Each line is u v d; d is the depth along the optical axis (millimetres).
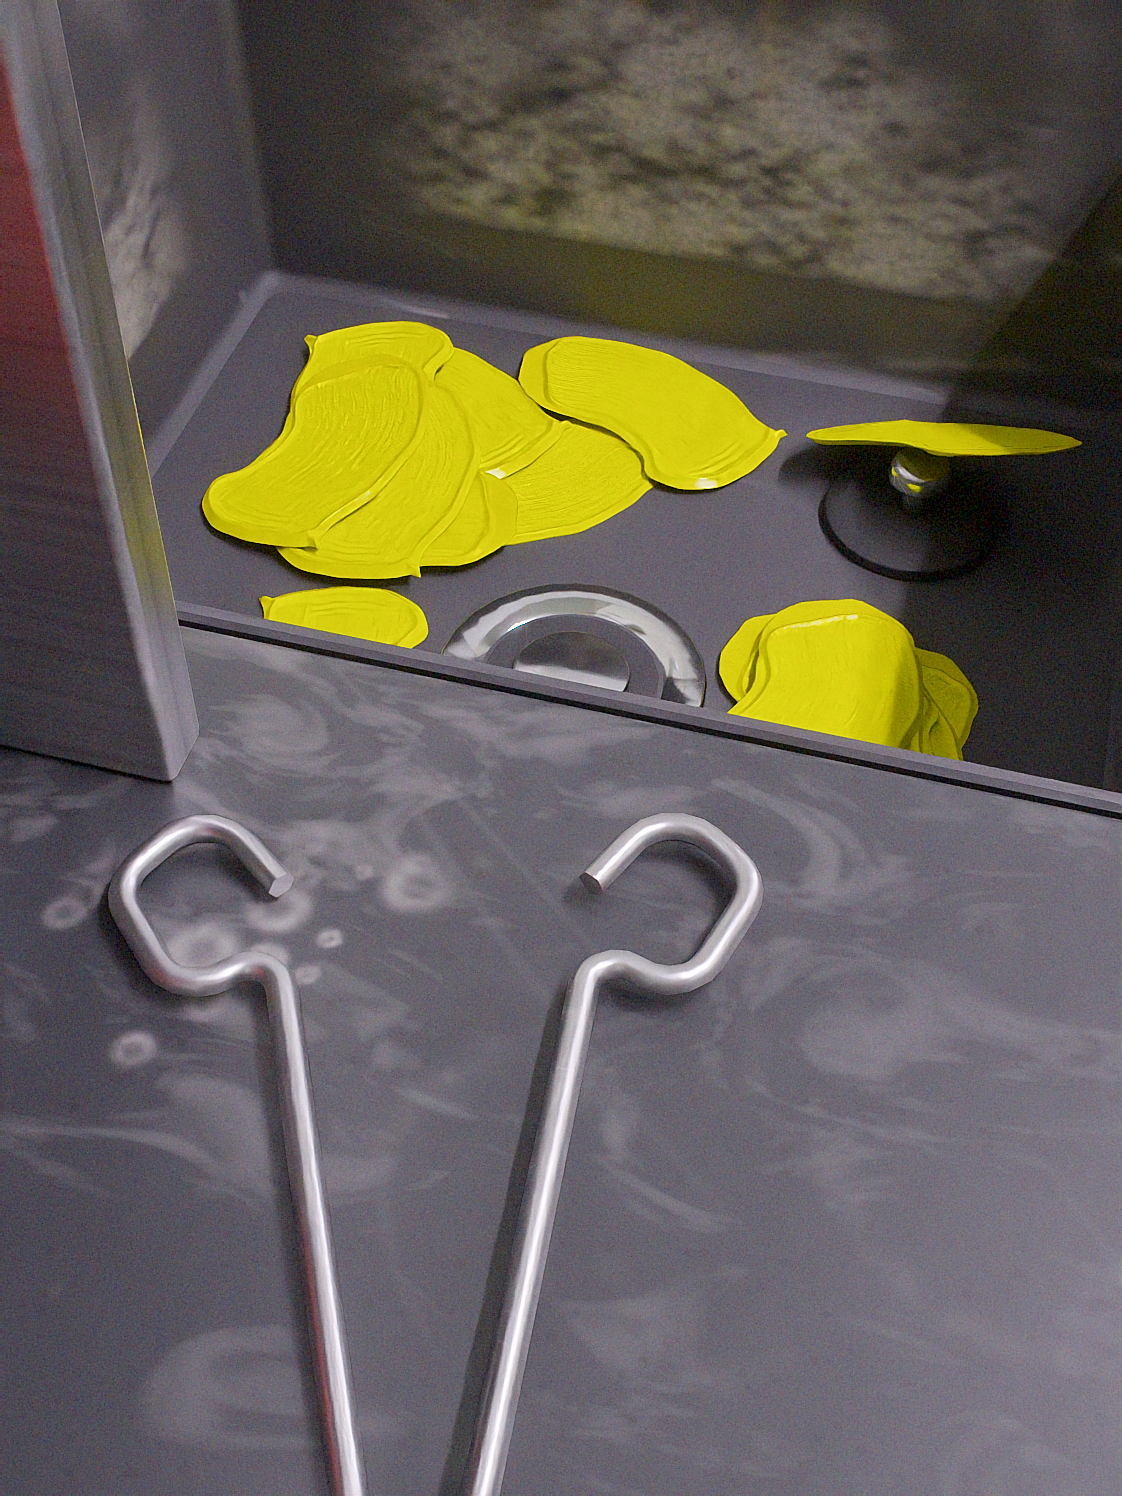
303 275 709
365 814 282
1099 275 625
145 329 628
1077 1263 234
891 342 663
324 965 263
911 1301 231
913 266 640
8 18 194
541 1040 256
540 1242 229
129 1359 225
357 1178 242
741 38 601
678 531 622
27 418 235
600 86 626
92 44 563
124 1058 253
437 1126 247
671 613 596
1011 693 574
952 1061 254
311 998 260
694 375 674
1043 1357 226
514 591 602
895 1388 224
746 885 266
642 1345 227
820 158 622
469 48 629
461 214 673
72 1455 217
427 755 289
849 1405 222
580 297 684
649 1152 244
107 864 275
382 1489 215
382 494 620
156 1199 239
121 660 265
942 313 650
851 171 623
